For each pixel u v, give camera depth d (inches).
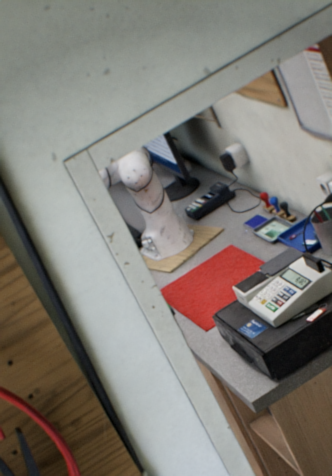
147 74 48.14
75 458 52.33
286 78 122.87
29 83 46.40
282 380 113.95
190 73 48.84
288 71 121.19
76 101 47.39
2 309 48.53
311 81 116.98
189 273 145.14
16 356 49.51
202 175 173.72
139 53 47.70
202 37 48.50
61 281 49.86
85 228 49.44
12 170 47.36
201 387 54.22
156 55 48.01
